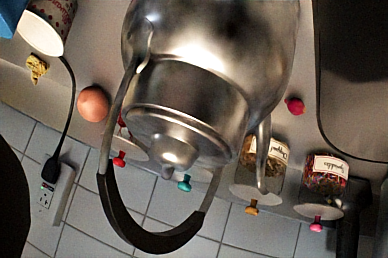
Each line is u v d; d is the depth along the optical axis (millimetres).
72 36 394
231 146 175
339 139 60
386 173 437
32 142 557
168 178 184
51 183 484
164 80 165
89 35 378
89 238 497
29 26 318
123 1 298
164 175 183
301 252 518
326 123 62
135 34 176
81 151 562
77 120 551
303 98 343
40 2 271
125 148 432
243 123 183
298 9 209
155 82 166
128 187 545
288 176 543
